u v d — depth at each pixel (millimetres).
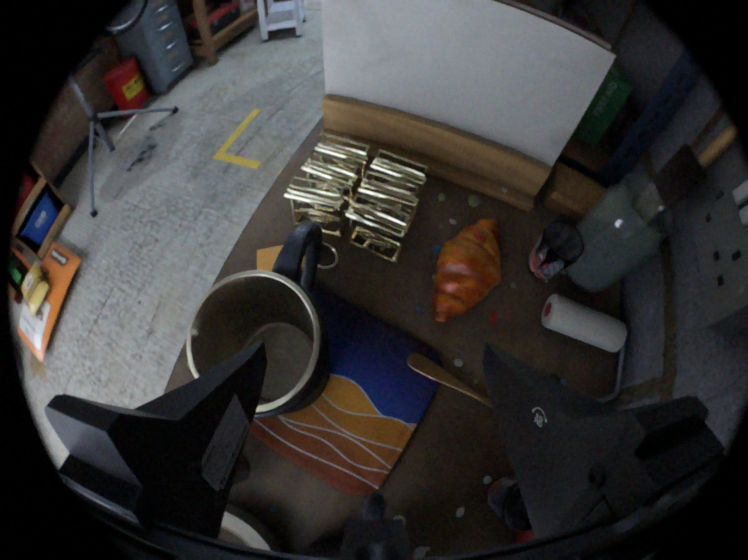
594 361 314
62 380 986
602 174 428
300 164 387
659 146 317
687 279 235
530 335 322
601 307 341
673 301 251
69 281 1123
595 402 76
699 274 217
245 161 1518
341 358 298
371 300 325
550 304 311
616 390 283
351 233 333
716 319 155
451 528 243
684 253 247
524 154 342
